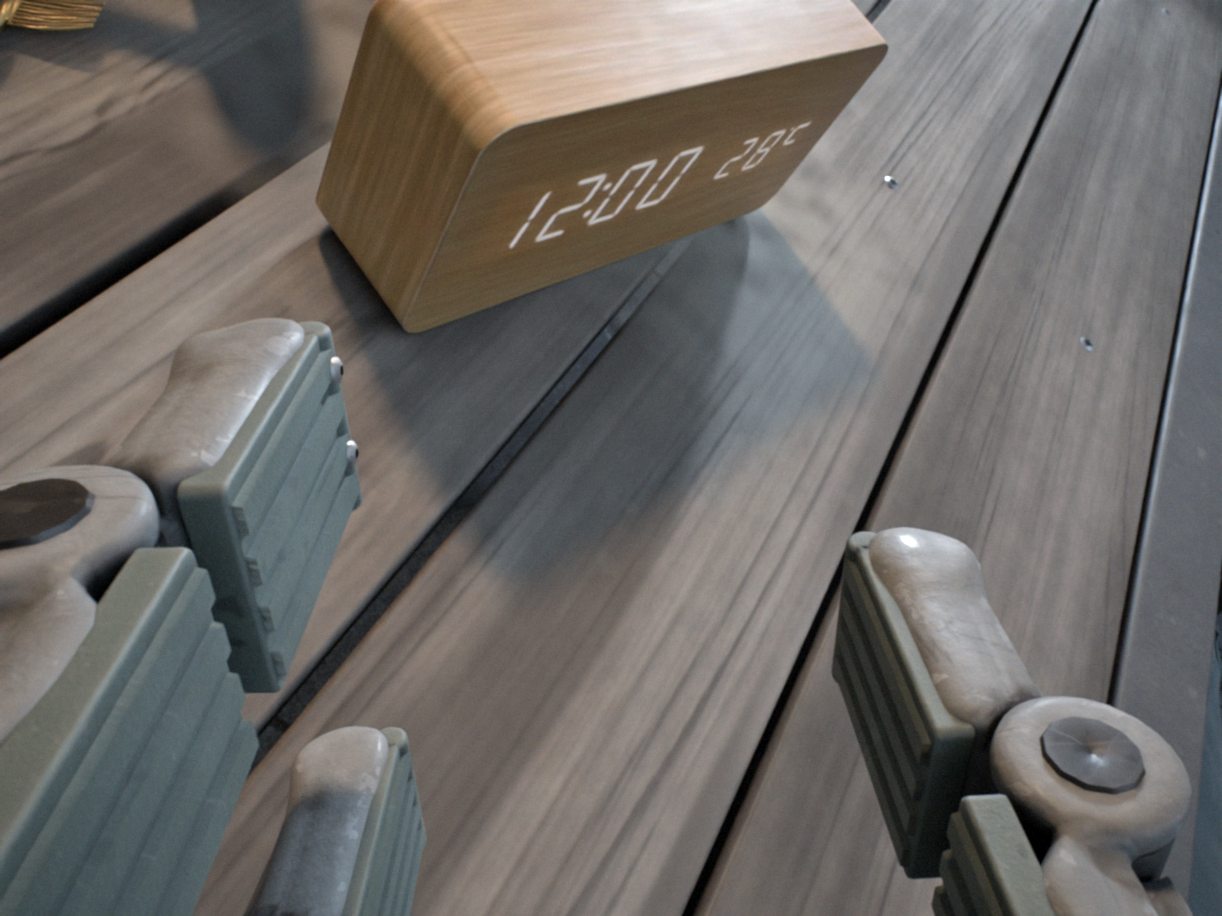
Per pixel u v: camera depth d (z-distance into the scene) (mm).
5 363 204
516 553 235
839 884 229
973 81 459
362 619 991
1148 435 377
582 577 240
